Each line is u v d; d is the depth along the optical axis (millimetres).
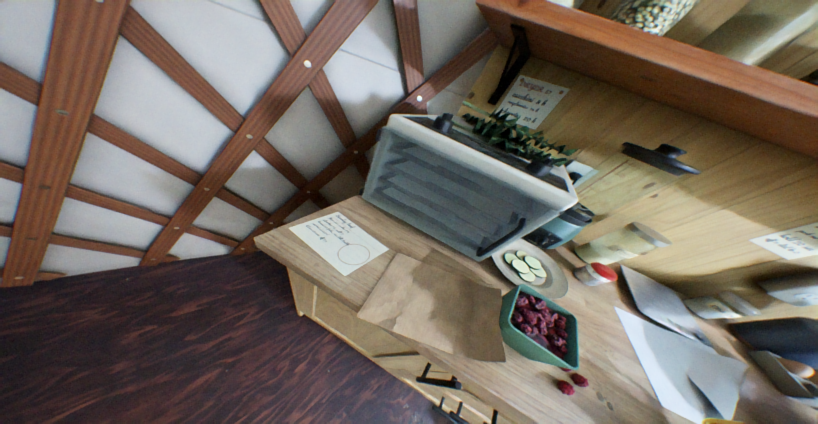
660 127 433
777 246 464
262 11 406
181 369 703
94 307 753
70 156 479
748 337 512
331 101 562
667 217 524
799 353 454
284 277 1059
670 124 424
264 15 411
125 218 695
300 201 858
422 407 829
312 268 302
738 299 507
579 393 284
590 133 490
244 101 523
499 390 255
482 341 280
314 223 370
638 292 516
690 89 291
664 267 600
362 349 753
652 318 454
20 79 368
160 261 897
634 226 493
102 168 547
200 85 455
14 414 548
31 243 617
